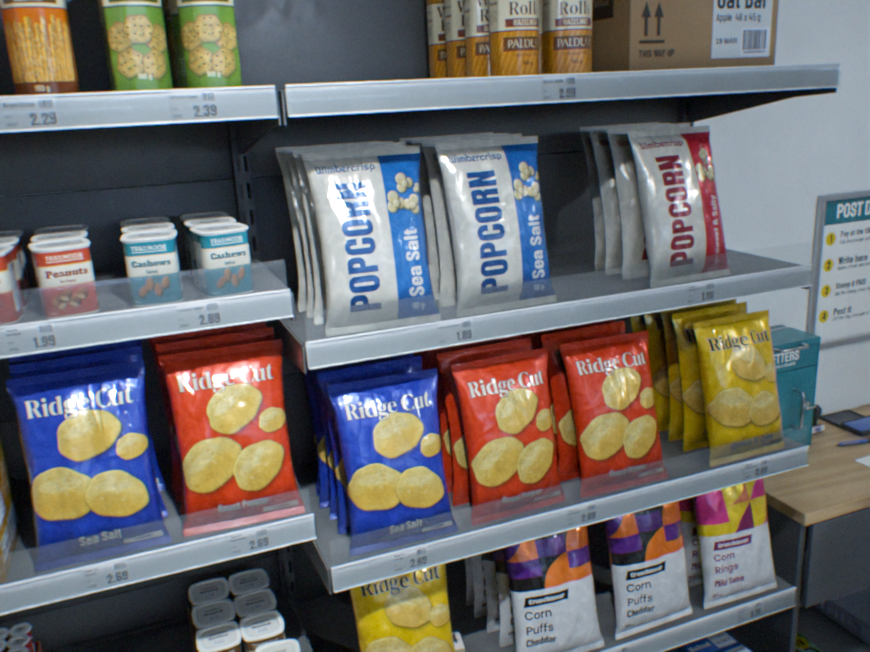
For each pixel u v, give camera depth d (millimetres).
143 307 1136
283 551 1717
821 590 1883
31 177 1384
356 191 1251
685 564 1639
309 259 1358
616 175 1519
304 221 1350
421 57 1590
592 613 1553
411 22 1566
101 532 1193
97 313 1114
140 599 1641
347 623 1694
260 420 1269
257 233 1534
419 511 1343
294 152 1298
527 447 1409
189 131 1462
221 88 1069
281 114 1117
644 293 1432
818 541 1837
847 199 2163
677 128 1494
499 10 1218
